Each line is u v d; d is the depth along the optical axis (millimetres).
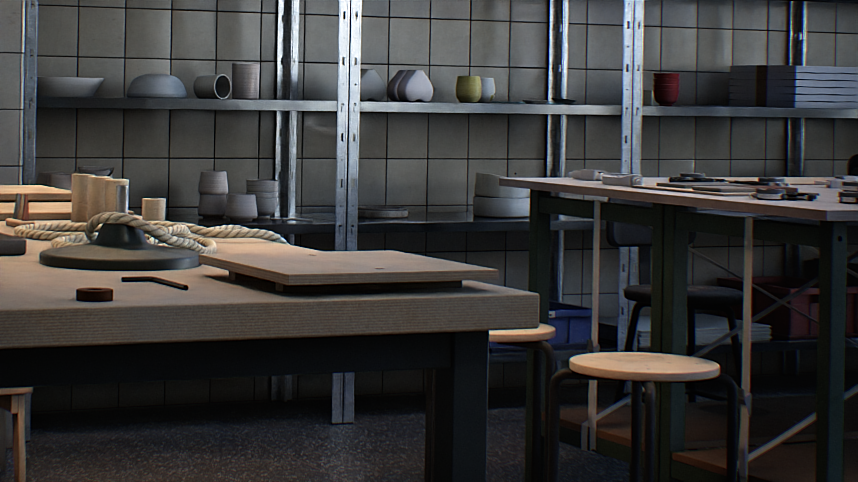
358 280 1949
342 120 6019
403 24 6617
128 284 2015
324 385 6514
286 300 1895
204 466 5332
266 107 5921
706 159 7118
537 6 6825
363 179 6563
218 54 6350
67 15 6144
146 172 6255
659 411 4499
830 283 3976
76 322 1808
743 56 7176
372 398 6546
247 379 6403
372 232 6068
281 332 1891
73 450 5526
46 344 1797
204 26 6329
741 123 7176
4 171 5482
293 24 6405
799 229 4068
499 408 6392
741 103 6989
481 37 6738
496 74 6763
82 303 1836
